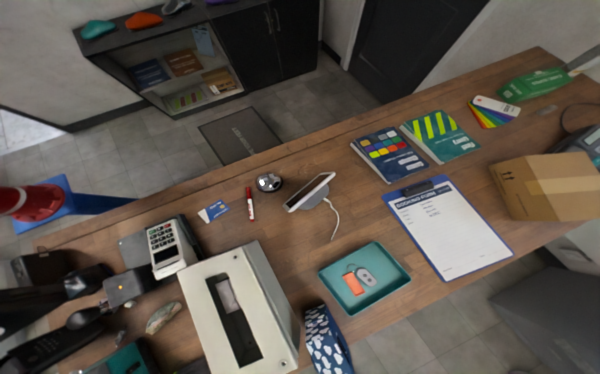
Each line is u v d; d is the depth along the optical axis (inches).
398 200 20.96
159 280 18.38
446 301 48.13
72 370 17.04
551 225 19.82
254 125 66.48
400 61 51.57
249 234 20.41
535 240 19.40
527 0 27.39
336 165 22.69
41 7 38.92
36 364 13.19
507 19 30.13
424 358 44.59
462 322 46.62
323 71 73.78
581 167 17.74
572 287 41.59
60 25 42.34
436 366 44.06
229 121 67.32
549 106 22.86
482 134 23.46
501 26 31.15
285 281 18.85
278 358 13.02
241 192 21.95
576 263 43.98
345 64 71.06
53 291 7.68
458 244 19.34
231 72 68.76
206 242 20.27
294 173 22.51
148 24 42.29
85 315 15.71
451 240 19.48
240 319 17.87
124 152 64.74
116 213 21.57
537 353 43.23
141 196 59.48
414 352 45.00
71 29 43.62
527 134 23.28
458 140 22.26
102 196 36.74
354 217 20.66
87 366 17.00
